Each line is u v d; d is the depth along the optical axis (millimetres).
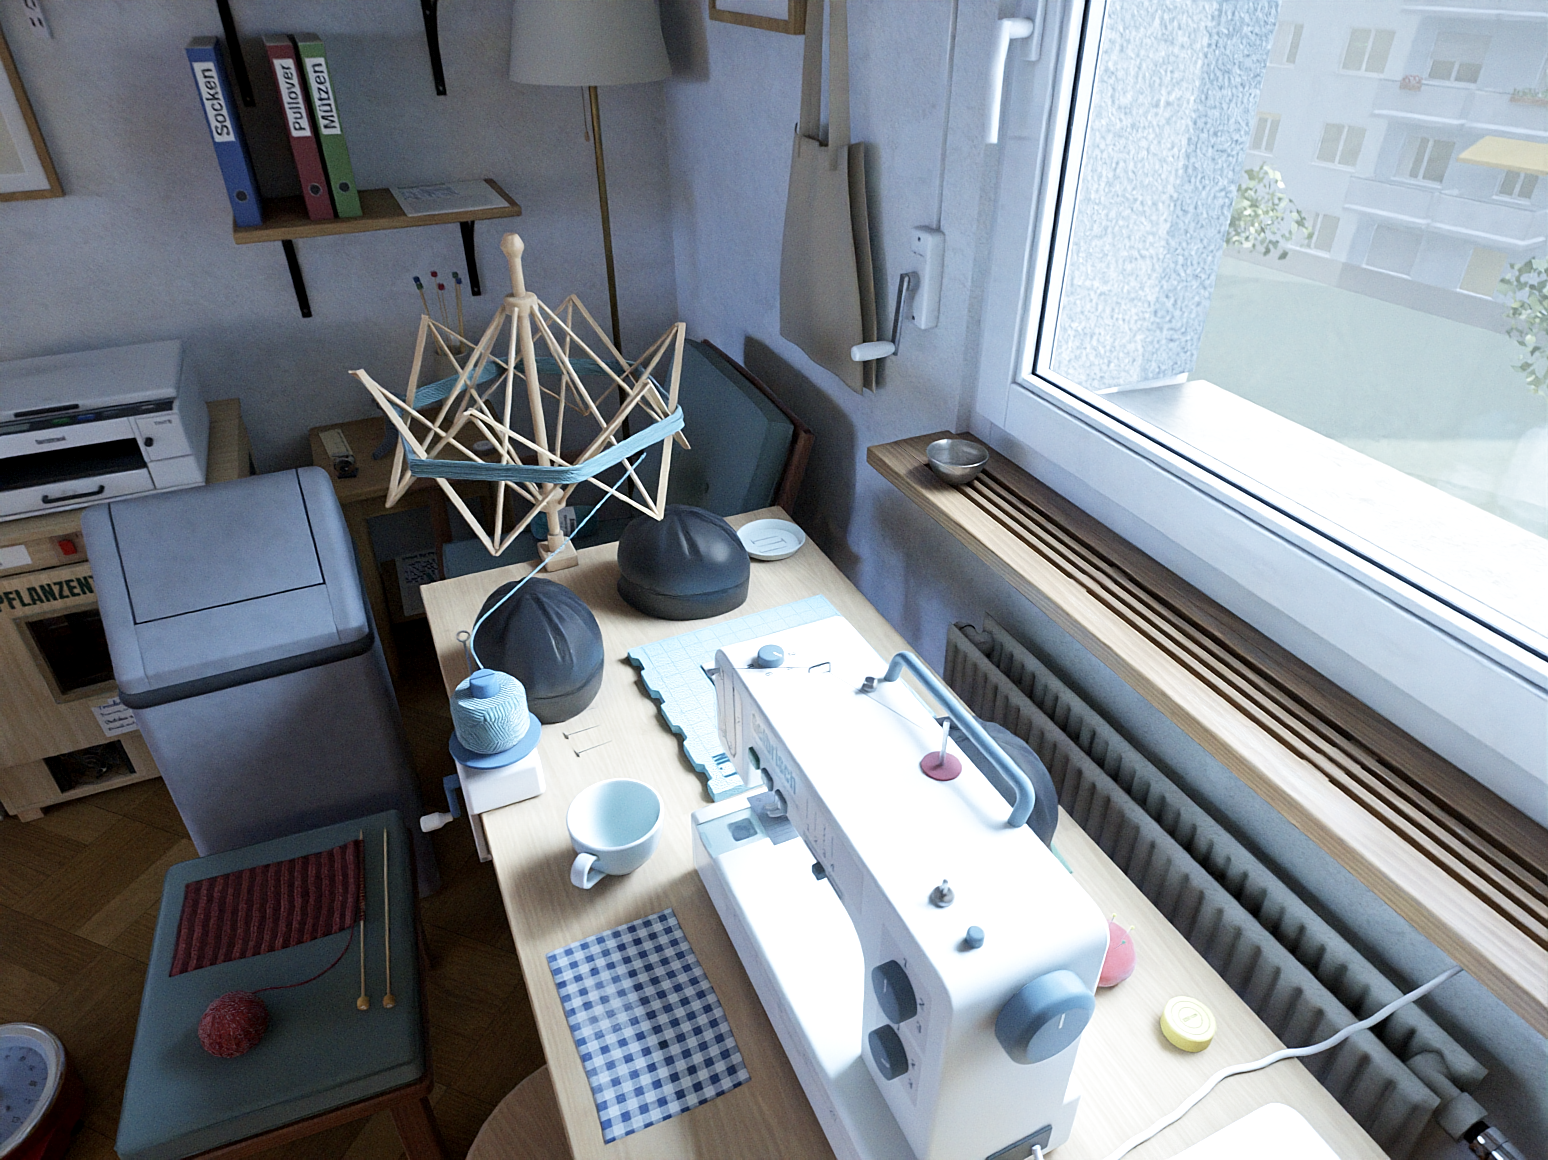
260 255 2222
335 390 2434
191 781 1569
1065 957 630
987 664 1406
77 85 1945
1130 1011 903
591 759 1179
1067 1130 780
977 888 659
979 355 1498
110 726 2031
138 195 2074
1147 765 1235
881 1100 749
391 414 1284
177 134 2050
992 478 1455
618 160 2442
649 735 1215
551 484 1475
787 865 937
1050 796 998
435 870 1893
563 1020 897
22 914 1885
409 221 2031
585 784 1145
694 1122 819
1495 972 761
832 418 1965
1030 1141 751
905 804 723
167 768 1542
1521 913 801
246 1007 1259
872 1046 702
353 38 2094
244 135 2065
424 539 2729
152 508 1495
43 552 1831
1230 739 973
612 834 1063
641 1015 900
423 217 2039
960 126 1372
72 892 1928
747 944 892
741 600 1440
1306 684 1044
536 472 1257
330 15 2057
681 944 963
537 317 1318
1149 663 1074
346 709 1622
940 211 1459
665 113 2433
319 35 2067
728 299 2336
